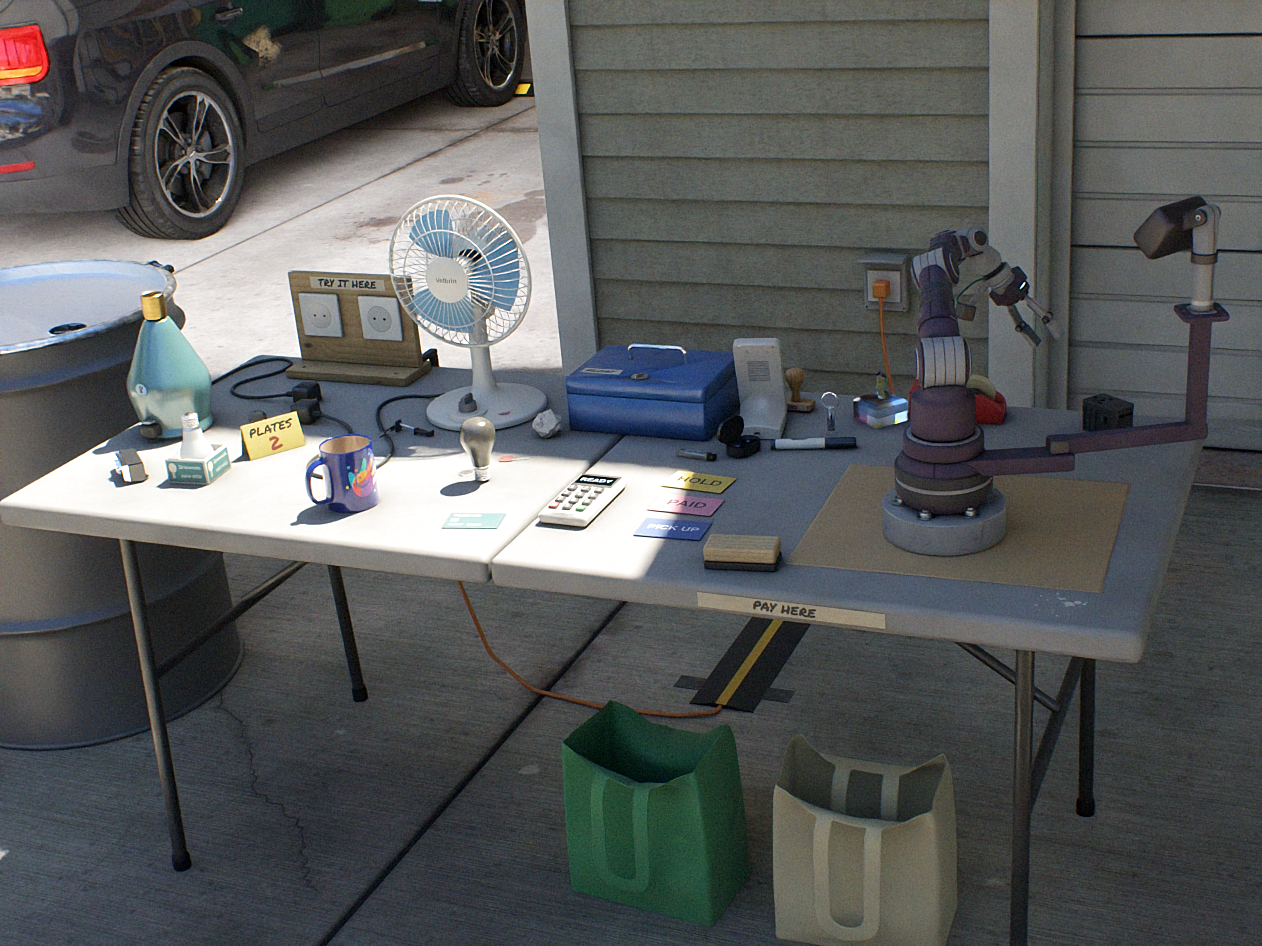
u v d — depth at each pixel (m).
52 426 3.224
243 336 5.997
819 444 2.703
